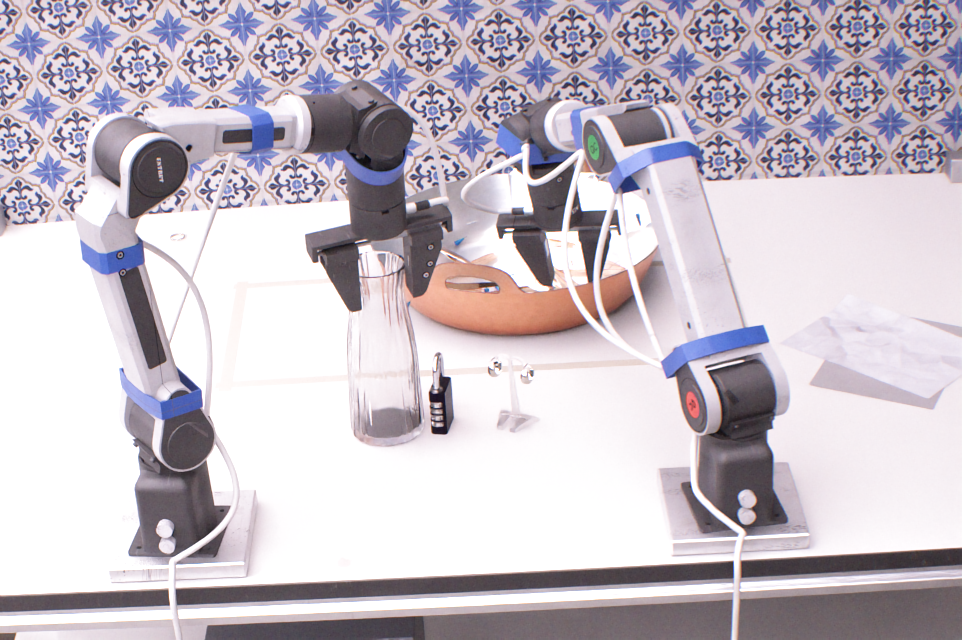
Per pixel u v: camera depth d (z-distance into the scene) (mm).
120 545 1878
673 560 1780
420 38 2474
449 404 2032
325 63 2504
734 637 1774
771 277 2276
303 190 2610
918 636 2614
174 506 1817
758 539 1767
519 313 2157
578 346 2171
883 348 2090
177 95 2546
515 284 2119
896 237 2342
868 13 2393
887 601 2696
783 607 2716
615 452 1961
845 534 1783
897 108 2463
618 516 1856
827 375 2051
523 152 2031
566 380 2105
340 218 2561
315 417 2094
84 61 2528
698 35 2436
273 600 1834
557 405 2059
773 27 2419
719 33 2431
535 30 2454
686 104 2492
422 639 2551
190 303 2381
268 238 2529
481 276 2121
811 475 1880
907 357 2066
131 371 1779
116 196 1664
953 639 2597
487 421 2045
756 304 2217
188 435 1790
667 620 2724
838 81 2451
